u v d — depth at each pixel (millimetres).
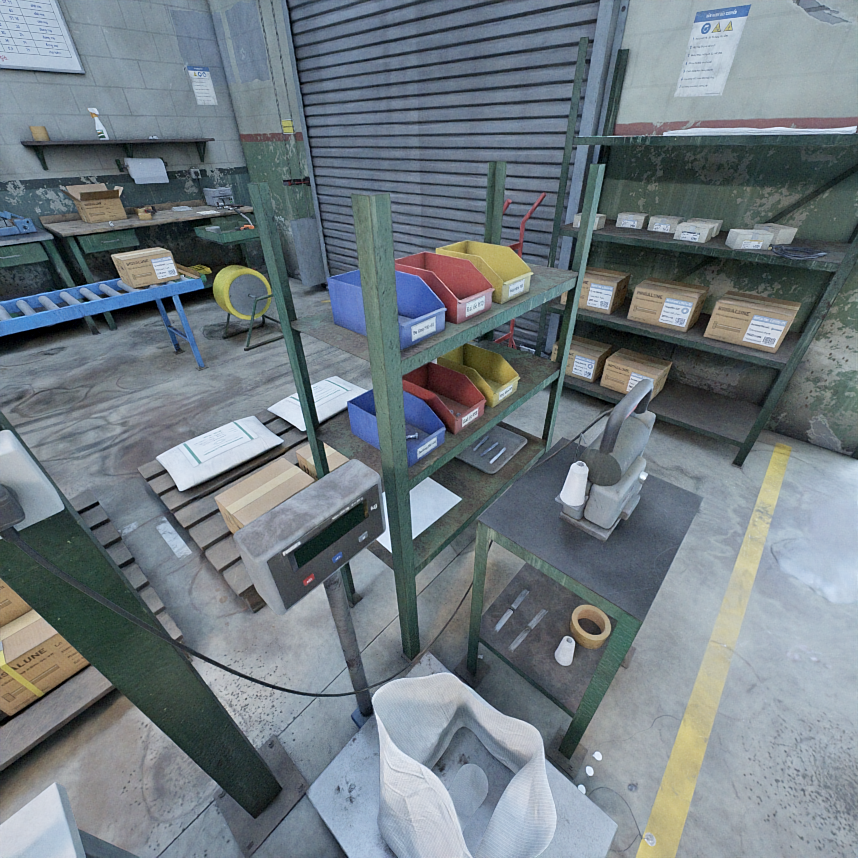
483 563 975
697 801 1060
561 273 1202
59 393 2819
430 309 861
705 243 1851
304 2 3102
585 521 876
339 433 1077
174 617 1488
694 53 1886
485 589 1562
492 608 1235
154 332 3686
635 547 841
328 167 3729
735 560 1652
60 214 3673
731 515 1846
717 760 1129
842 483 2002
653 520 899
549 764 1039
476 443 1567
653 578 782
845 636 1399
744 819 1032
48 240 3218
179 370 3075
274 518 655
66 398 2763
